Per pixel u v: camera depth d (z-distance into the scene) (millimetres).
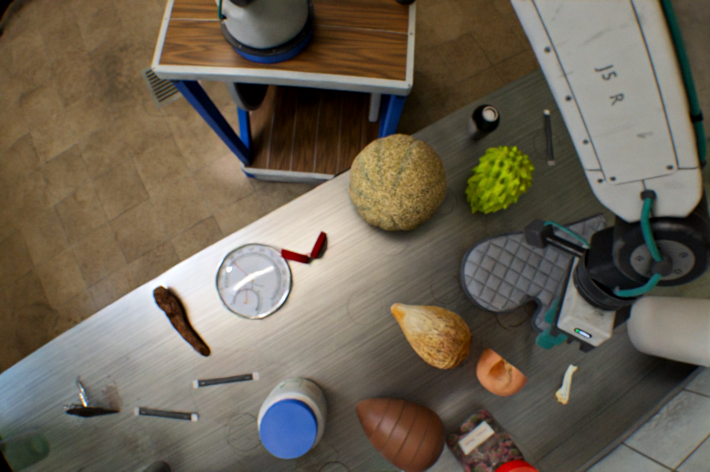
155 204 1467
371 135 1402
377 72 708
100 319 592
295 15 627
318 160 1376
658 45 186
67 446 559
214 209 1481
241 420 589
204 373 594
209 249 620
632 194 259
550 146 679
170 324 600
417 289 635
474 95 1620
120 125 1498
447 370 621
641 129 223
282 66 697
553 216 668
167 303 577
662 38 182
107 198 1456
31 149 1458
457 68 1631
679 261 268
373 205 527
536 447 614
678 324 534
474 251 628
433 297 635
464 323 569
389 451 518
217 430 584
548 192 674
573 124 244
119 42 1546
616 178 256
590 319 355
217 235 1469
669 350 558
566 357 637
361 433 599
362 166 535
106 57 1533
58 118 1483
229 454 580
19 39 1518
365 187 524
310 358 609
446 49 1640
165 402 583
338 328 618
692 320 510
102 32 1547
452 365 555
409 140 533
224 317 608
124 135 1494
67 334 584
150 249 1443
